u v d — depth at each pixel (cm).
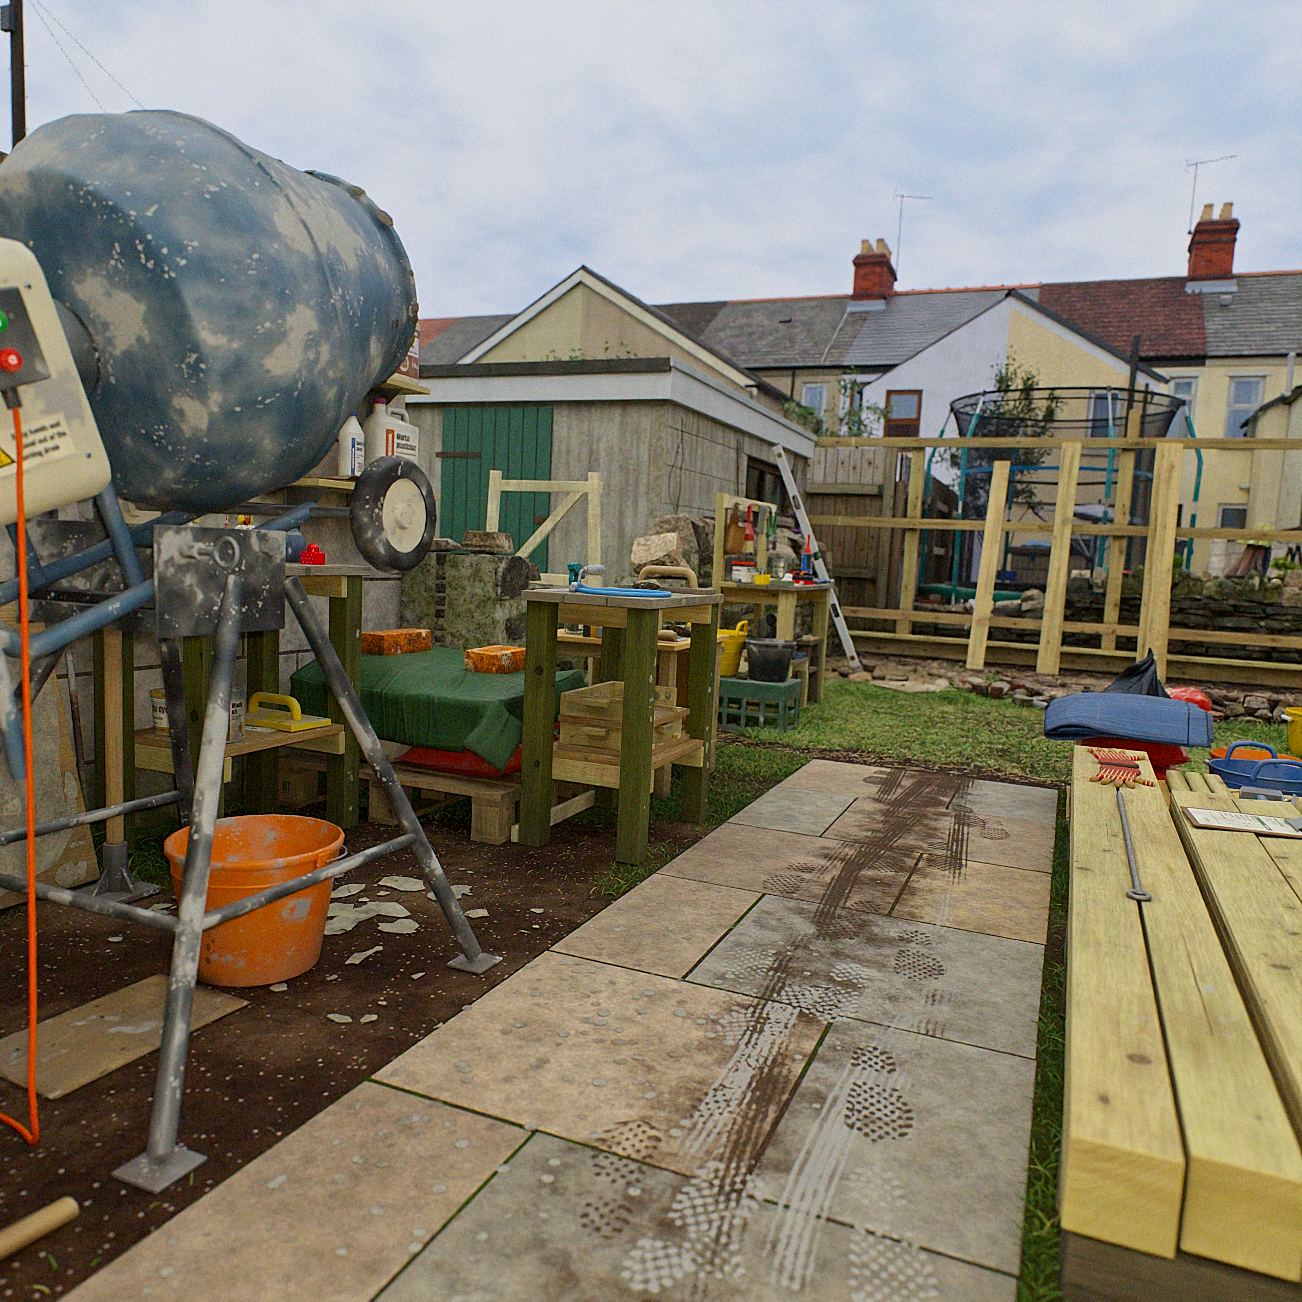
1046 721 333.2
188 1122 140.3
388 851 178.7
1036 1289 114.8
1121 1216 97.4
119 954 194.0
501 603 352.4
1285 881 180.4
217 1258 114.3
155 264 136.1
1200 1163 96.0
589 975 194.8
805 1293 113.2
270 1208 123.2
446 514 649.6
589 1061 162.2
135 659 261.6
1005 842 302.6
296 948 185.3
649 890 244.8
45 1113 140.9
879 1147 142.2
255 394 147.3
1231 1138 99.2
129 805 197.0
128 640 246.5
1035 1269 119.2
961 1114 151.8
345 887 235.7
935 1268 118.3
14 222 141.0
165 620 148.2
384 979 188.7
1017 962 211.5
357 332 162.8
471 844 275.1
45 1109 141.9
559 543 621.7
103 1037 161.5
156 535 145.6
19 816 218.6
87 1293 108.2
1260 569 797.6
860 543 961.5
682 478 619.4
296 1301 108.5
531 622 269.3
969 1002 191.0
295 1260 114.6
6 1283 109.3
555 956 202.9
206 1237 117.6
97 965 188.5
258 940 180.1
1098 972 138.6
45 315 128.1
